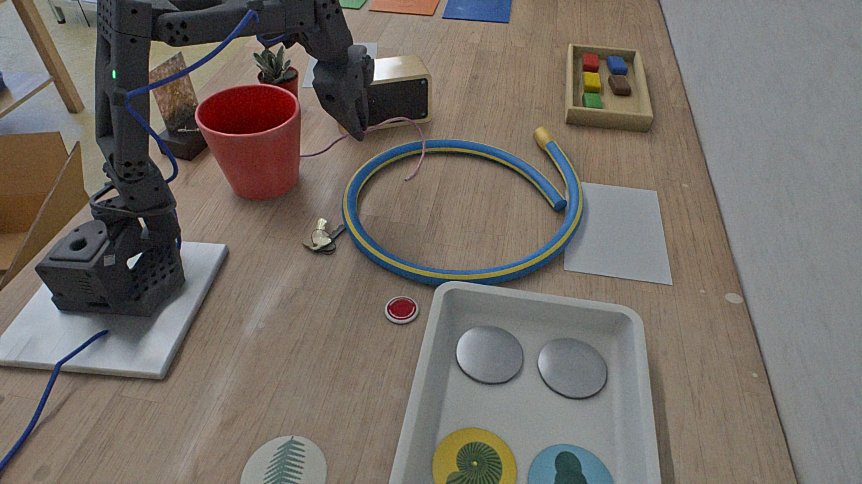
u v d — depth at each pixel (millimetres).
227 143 547
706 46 750
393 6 1015
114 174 468
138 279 495
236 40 2956
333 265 548
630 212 610
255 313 504
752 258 528
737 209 578
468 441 413
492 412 433
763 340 485
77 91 2549
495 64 862
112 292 465
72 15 3164
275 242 570
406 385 452
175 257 516
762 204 523
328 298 517
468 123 738
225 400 440
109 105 447
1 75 2184
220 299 515
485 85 813
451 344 477
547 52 894
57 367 435
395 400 442
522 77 832
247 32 450
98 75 435
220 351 474
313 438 418
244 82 810
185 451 410
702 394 450
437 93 795
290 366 464
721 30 700
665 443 419
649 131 730
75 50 2848
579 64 855
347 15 990
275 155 571
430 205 616
